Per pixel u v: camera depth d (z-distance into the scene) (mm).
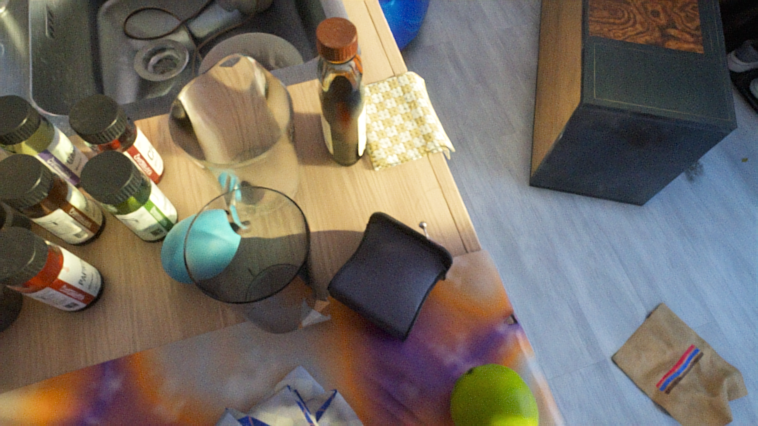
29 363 426
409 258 406
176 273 419
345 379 428
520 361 437
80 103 417
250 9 821
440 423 415
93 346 434
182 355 432
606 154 1337
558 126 1348
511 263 1458
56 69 622
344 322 448
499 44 1824
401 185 512
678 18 1296
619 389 1315
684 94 1188
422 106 547
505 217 1522
